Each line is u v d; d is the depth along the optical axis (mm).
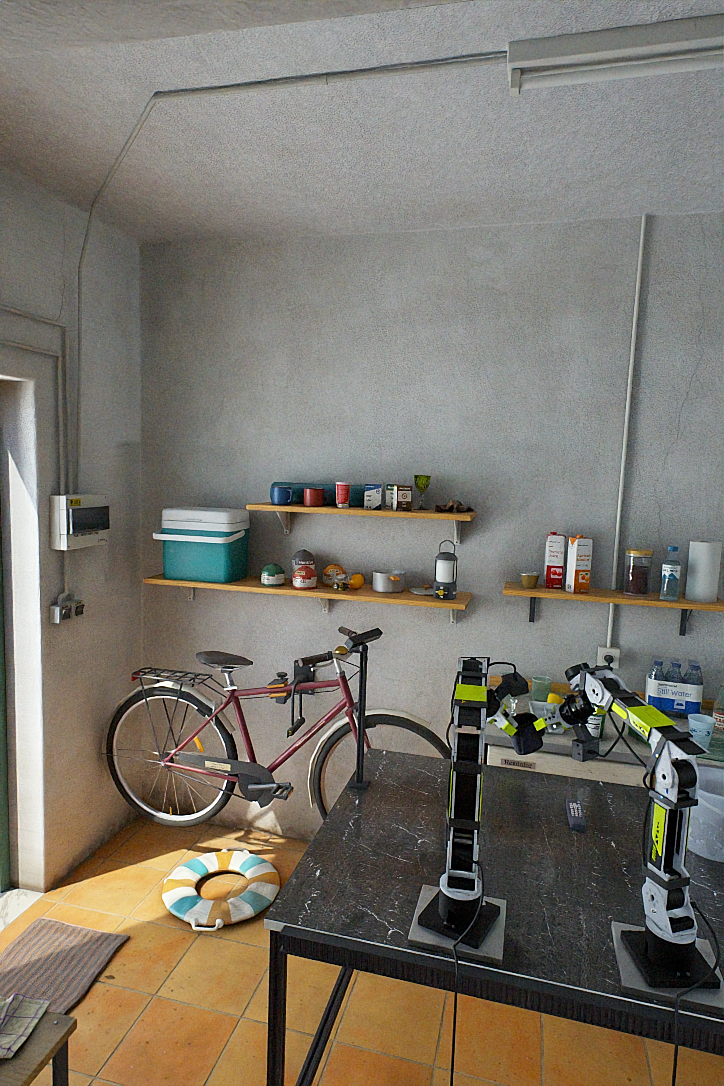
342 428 3077
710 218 2621
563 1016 1339
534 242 2787
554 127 2017
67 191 2632
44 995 2339
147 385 3301
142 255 3231
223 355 3184
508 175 2347
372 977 2469
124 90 1904
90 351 2938
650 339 2717
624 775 2344
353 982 2444
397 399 2998
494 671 3023
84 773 3080
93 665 3095
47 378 2696
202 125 2076
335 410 3077
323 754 2880
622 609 2854
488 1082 2073
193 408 3253
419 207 2650
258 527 3234
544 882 1693
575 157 2204
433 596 2844
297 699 3281
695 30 1531
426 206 2639
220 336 3177
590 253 2739
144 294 3250
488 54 1683
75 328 2836
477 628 3020
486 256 2841
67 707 2937
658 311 2699
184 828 3415
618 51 1578
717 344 2659
